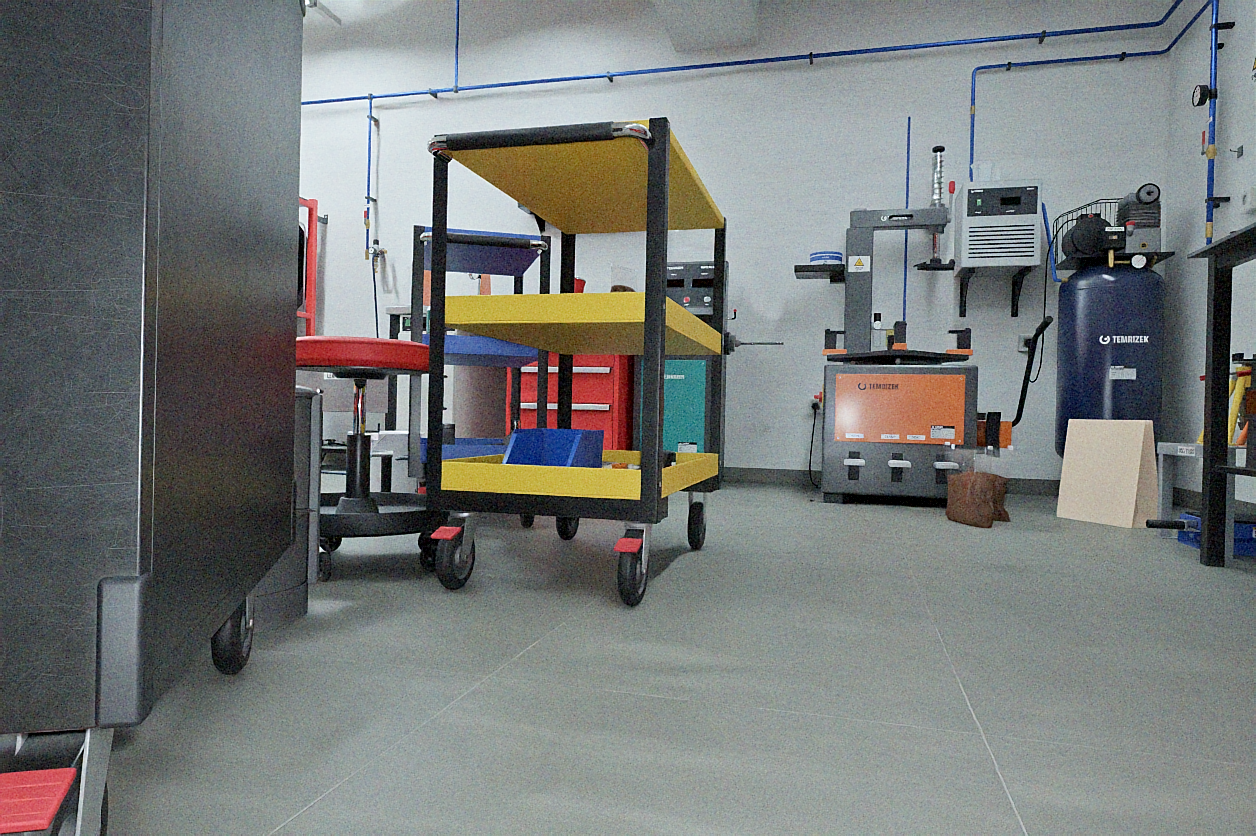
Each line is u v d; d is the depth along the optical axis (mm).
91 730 518
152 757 791
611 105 4538
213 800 708
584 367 3867
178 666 568
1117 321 3433
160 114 502
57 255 468
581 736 867
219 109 653
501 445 2382
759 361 4320
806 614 1432
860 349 3957
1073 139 3921
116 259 476
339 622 1307
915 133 4112
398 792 730
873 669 1124
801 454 4261
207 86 614
